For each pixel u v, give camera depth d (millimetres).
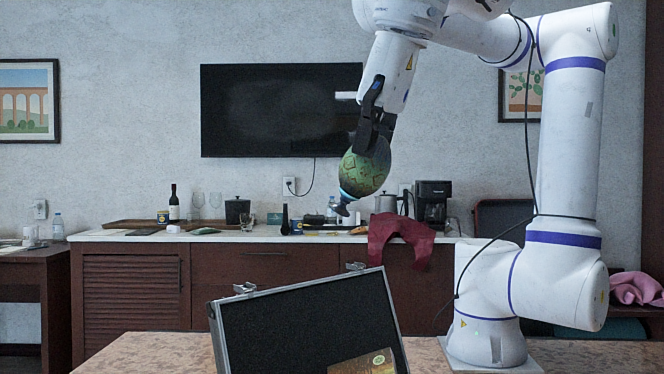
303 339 739
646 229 2695
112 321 2305
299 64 2708
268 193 2814
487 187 2768
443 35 893
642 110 2722
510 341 1106
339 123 2711
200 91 2733
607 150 2736
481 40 985
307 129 2718
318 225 2659
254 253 2223
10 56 2842
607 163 2739
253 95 2723
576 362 1144
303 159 2800
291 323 735
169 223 2584
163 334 1336
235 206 2603
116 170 2842
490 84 2748
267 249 2263
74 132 2844
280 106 2720
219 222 2783
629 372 1089
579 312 965
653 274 2633
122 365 1127
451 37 913
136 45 2813
